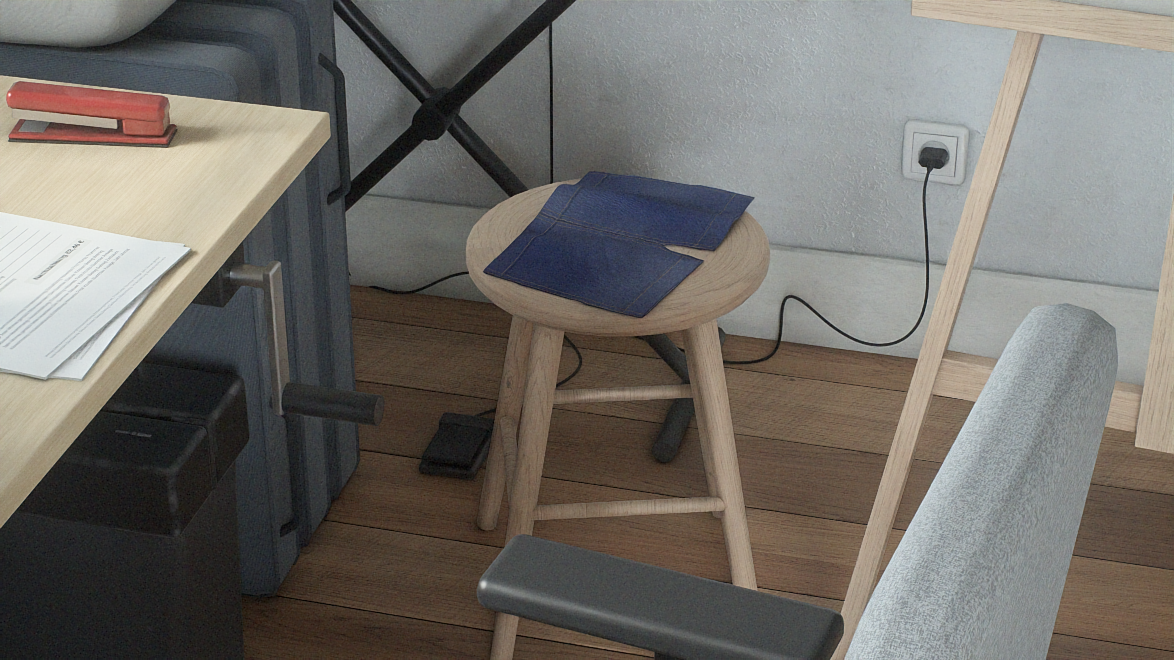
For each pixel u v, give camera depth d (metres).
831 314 3.167
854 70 3.002
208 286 1.909
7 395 1.673
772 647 1.511
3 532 2.391
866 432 3.008
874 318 3.153
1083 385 1.123
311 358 2.698
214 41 2.470
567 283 2.406
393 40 3.155
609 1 3.044
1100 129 2.953
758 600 1.554
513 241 2.487
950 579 0.977
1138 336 3.064
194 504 2.349
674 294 2.394
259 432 2.584
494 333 3.228
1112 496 2.881
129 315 1.768
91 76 2.404
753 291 2.432
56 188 1.956
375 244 3.304
